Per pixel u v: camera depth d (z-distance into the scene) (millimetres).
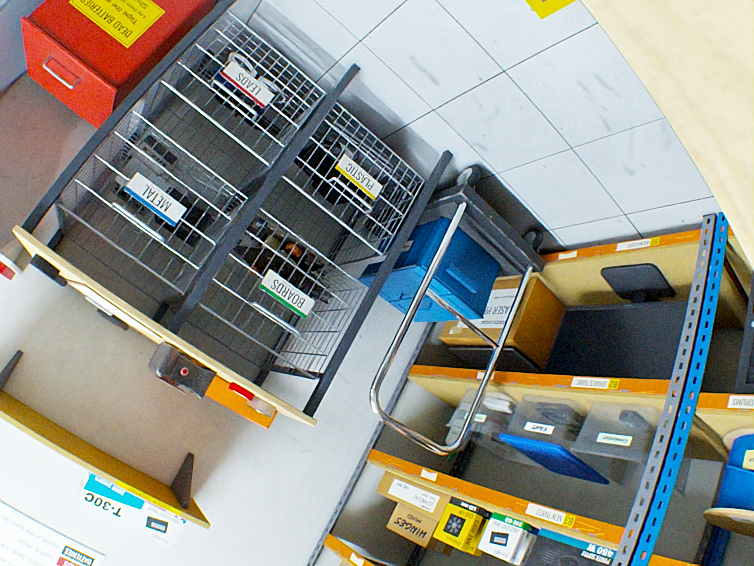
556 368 1596
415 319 1965
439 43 1254
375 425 1961
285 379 1782
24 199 1352
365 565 1501
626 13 131
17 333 1311
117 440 1445
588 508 1569
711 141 153
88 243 1458
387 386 2009
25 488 1260
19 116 1350
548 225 1717
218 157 1721
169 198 1154
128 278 1521
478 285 1672
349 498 1866
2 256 1120
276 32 1475
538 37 1100
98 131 1052
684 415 1028
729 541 1136
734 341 1500
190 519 1295
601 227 1587
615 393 1225
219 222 1463
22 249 1331
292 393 1790
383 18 1258
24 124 1359
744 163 152
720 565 1113
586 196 1498
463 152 1598
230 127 1754
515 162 1523
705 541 1193
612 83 1108
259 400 1287
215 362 1142
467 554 1820
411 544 1994
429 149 1663
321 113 1381
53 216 1402
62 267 976
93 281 1008
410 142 1676
